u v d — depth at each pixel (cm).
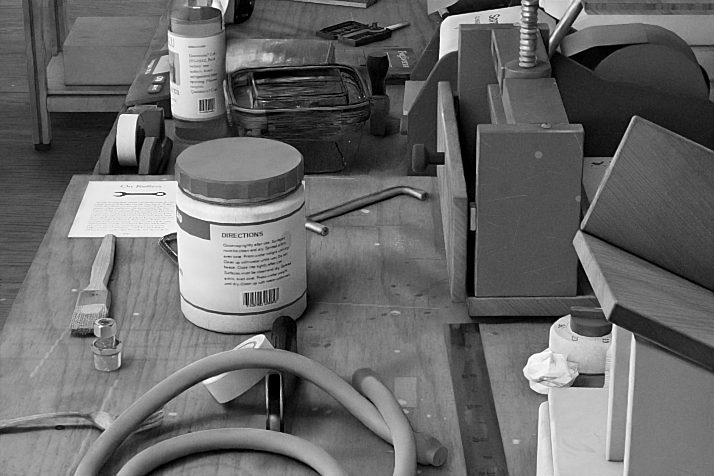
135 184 180.6
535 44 156.5
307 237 168.3
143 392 140.6
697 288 104.9
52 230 170.2
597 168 169.7
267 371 136.5
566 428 107.2
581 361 142.2
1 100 482.1
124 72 444.7
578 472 102.5
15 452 132.2
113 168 188.1
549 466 105.6
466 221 147.4
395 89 220.1
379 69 202.2
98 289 155.6
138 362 145.2
